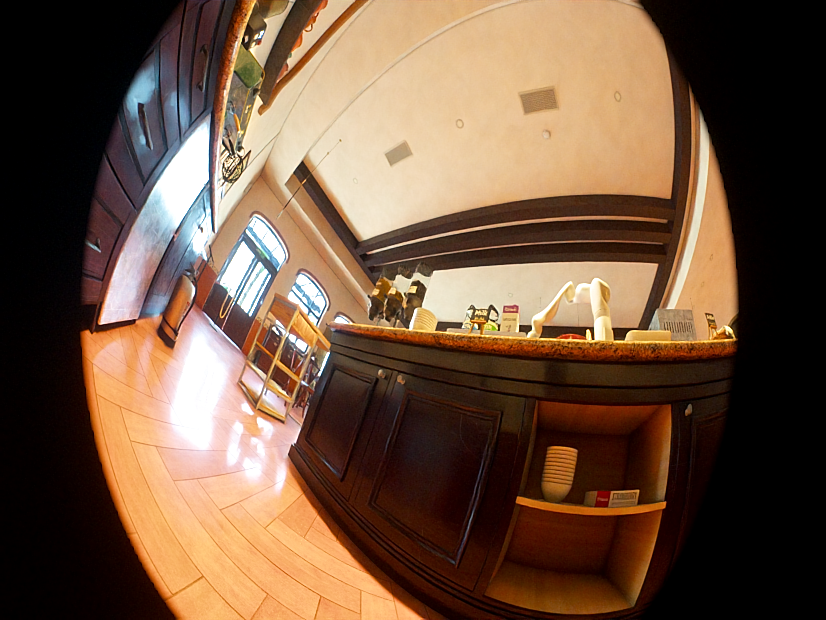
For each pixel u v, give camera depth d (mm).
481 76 2204
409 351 1129
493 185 3455
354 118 3479
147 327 542
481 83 2285
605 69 1025
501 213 3527
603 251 2769
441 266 5279
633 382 427
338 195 5250
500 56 1855
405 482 811
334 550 600
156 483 141
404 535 671
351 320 7984
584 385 570
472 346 899
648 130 1003
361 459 984
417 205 4566
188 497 238
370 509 802
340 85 2608
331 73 2456
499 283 5123
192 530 172
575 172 2424
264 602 187
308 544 536
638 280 2650
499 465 652
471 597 428
